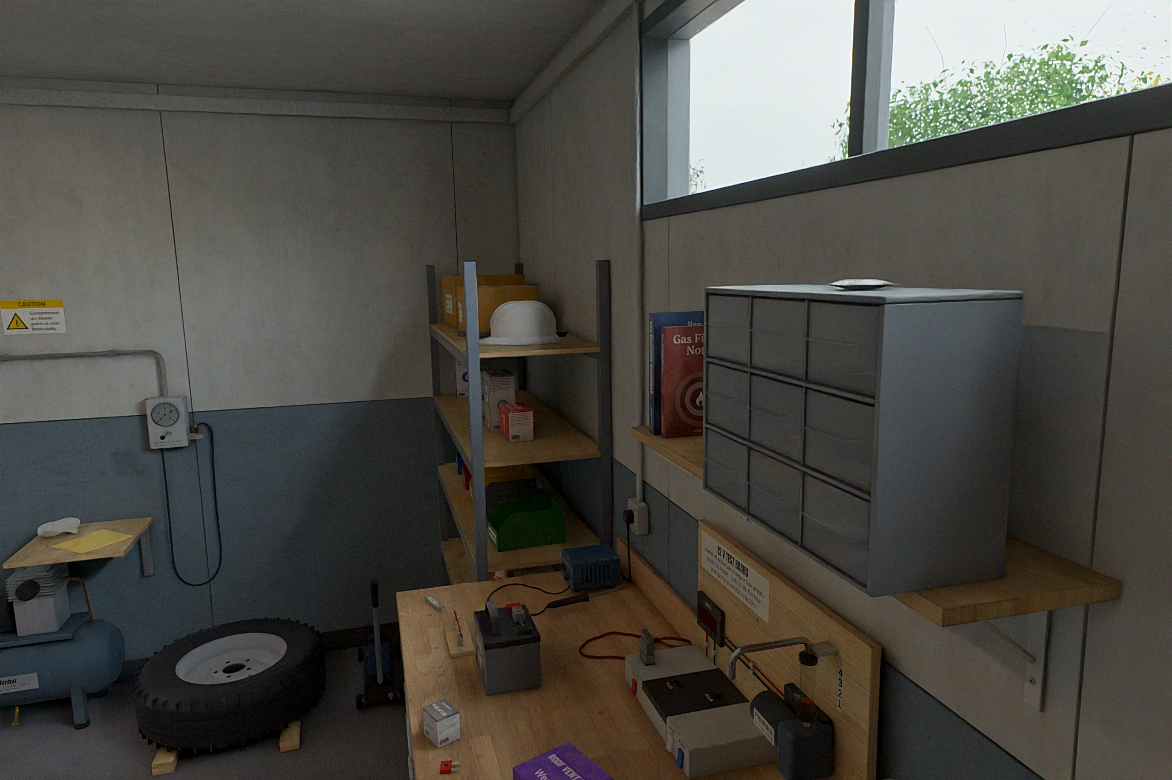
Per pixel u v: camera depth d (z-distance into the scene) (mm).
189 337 3388
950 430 766
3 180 3120
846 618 1285
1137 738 805
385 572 3784
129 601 3487
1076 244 833
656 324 1482
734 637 1603
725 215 1614
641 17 2004
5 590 3151
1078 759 874
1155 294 756
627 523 2186
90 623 3251
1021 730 948
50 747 3062
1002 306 760
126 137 3211
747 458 1010
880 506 757
